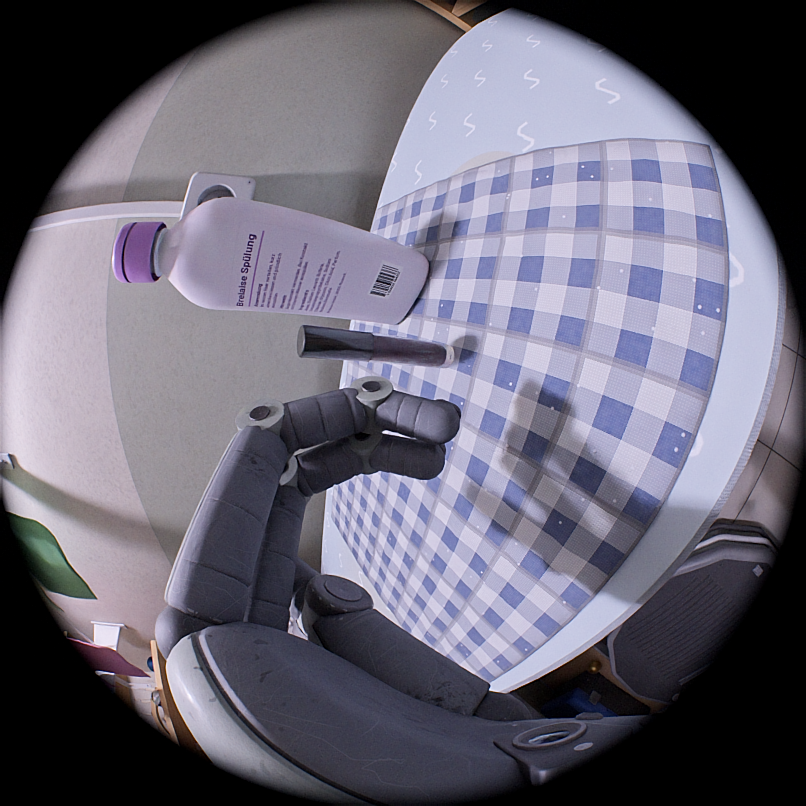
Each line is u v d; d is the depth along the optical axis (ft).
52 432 0.463
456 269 0.518
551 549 0.346
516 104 0.311
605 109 0.173
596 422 0.304
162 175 0.454
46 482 0.445
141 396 0.736
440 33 0.496
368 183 0.898
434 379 0.587
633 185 0.199
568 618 0.291
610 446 0.285
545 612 0.331
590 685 1.321
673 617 0.909
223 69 0.296
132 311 0.611
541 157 0.309
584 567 0.293
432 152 0.554
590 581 0.280
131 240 0.240
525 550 0.386
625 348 0.266
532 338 0.388
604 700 1.046
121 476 0.747
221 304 0.428
